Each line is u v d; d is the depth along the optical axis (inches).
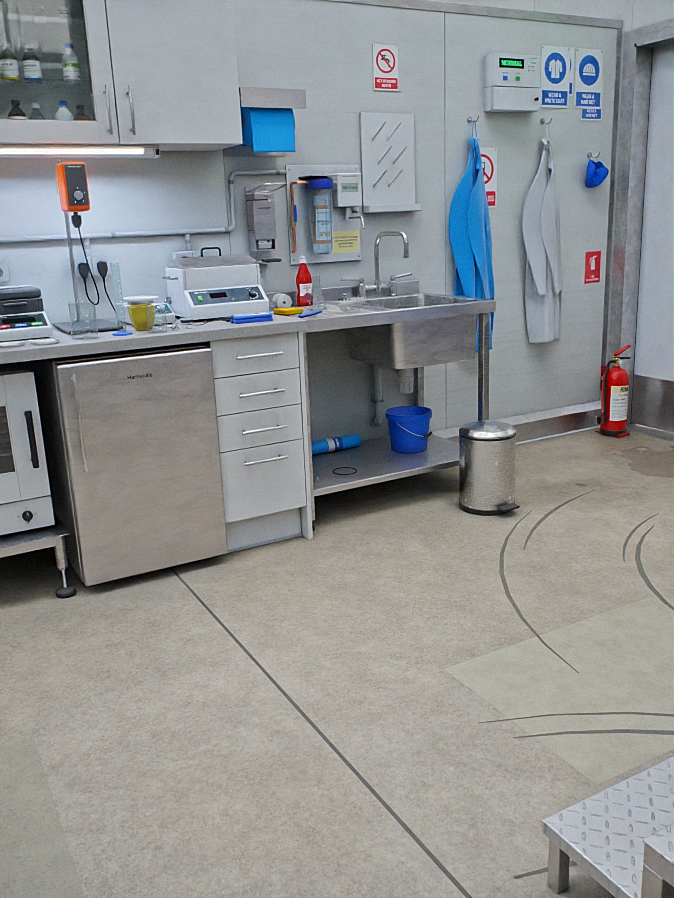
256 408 124.52
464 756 79.23
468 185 162.26
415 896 63.18
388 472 144.35
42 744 83.73
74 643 103.87
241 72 139.14
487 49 161.25
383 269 160.77
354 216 150.39
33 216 128.46
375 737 82.67
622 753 78.70
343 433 164.56
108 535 116.02
